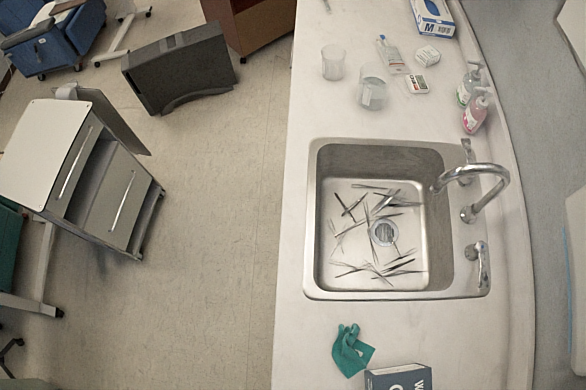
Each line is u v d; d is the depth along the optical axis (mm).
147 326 1625
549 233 608
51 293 1702
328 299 764
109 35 2516
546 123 612
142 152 1655
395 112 937
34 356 1548
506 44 746
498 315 716
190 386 1504
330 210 1017
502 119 802
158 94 1932
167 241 1790
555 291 559
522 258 684
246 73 2179
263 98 2091
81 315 1651
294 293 775
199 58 1806
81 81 2324
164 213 1851
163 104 2030
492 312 720
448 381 671
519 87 716
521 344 624
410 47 1033
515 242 725
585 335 321
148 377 1522
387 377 594
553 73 554
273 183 1877
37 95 2345
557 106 559
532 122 673
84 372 1524
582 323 335
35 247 1818
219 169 1927
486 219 808
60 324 1630
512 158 758
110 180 1334
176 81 1898
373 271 935
